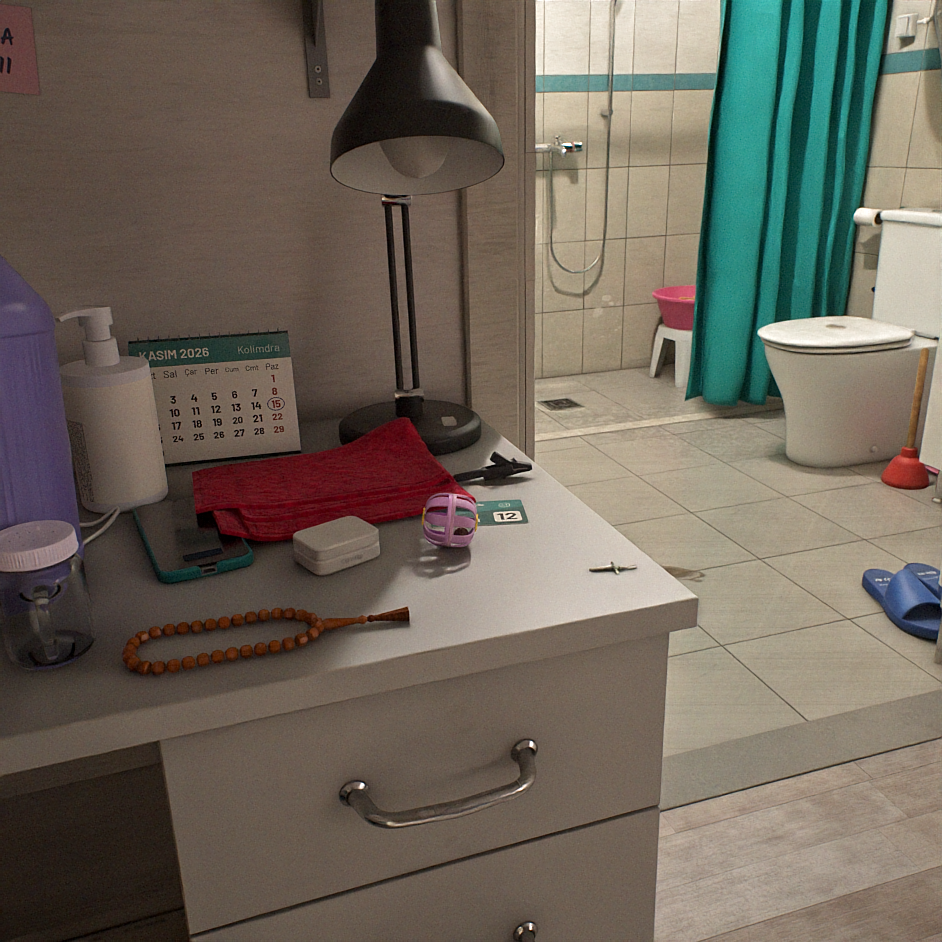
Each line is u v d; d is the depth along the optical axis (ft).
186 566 2.312
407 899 2.244
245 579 2.306
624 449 10.616
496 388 3.808
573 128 12.664
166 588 2.271
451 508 2.384
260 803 2.018
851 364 9.248
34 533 1.926
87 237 3.165
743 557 7.891
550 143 12.359
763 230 10.818
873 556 7.865
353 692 1.939
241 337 3.128
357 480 2.814
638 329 14.013
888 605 6.891
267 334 3.172
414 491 2.748
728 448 10.575
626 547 2.433
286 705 1.896
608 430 11.240
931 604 6.865
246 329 3.436
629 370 14.085
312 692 1.906
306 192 3.349
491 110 3.433
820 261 11.173
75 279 3.195
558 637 2.069
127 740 1.805
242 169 3.254
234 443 3.143
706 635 6.696
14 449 1.989
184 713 1.826
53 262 3.156
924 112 10.111
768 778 5.211
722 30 10.218
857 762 5.351
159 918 4.126
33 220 3.097
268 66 3.177
